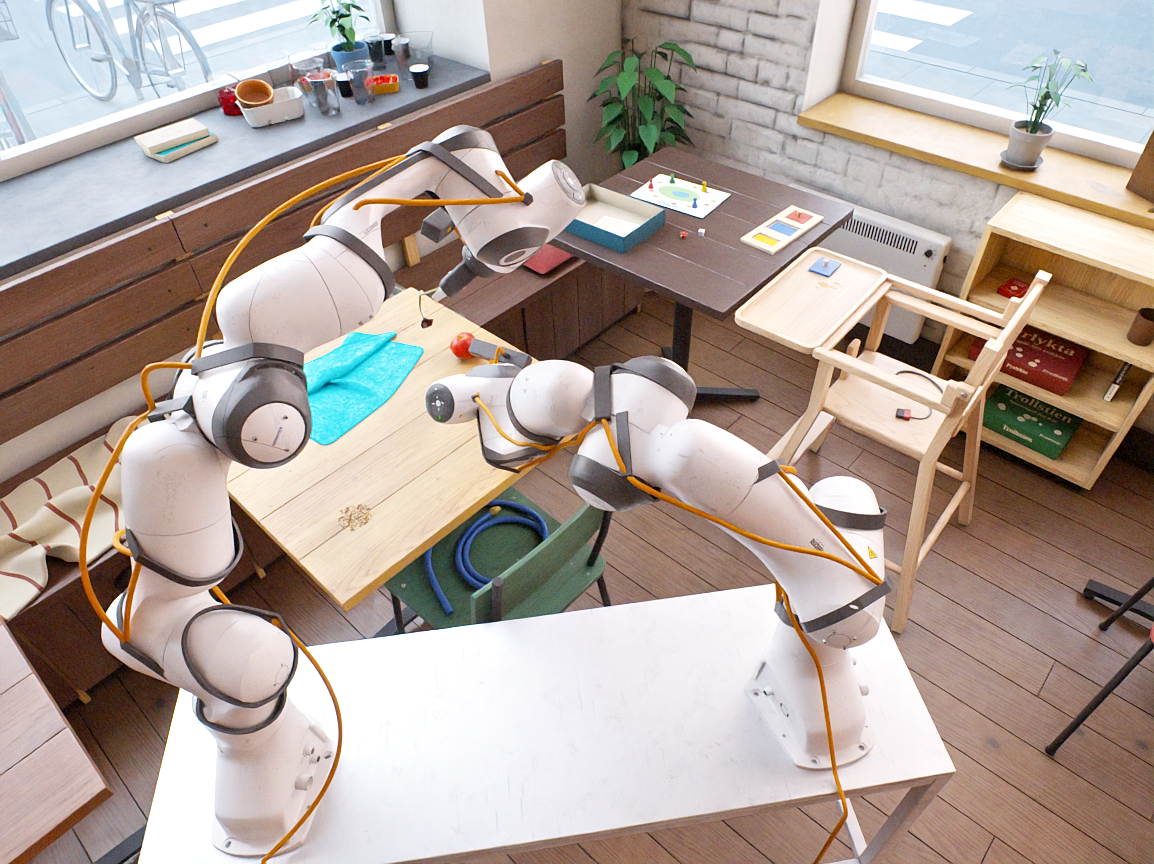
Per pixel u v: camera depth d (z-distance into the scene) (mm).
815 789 1123
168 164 2130
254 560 2210
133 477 799
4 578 1743
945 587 2179
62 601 1779
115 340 2014
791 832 1723
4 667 1237
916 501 1851
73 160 2175
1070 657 2009
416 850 1078
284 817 1070
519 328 2602
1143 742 1840
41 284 1797
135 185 2042
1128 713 1894
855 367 1734
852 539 968
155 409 844
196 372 823
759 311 1910
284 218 2200
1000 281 2345
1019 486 2444
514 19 2553
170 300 2057
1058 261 2299
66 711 1976
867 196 2649
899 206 2591
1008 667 1996
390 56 2723
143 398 2192
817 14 2422
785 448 2039
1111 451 2240
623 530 2362
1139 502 2381
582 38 2826
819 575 929
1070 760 1816
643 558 2284
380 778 1153
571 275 2650
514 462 1305
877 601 927
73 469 1998
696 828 1736
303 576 2268
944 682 1972
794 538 933
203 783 1152
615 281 2908
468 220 963
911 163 2481
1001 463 2518
